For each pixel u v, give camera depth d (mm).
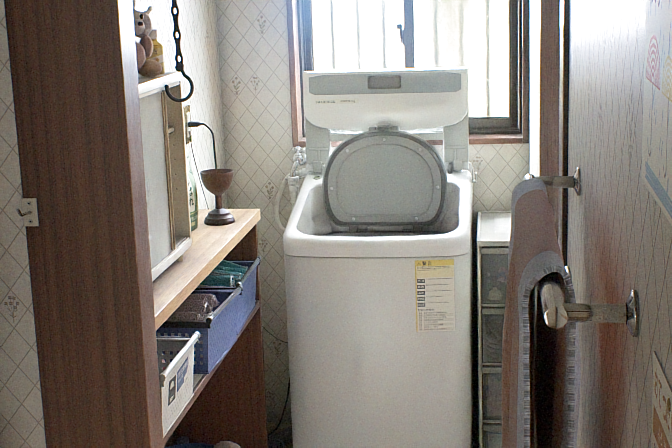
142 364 2399
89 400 2433
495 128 4094
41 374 2435
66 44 2273
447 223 3880
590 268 1559
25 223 2362
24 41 2284
